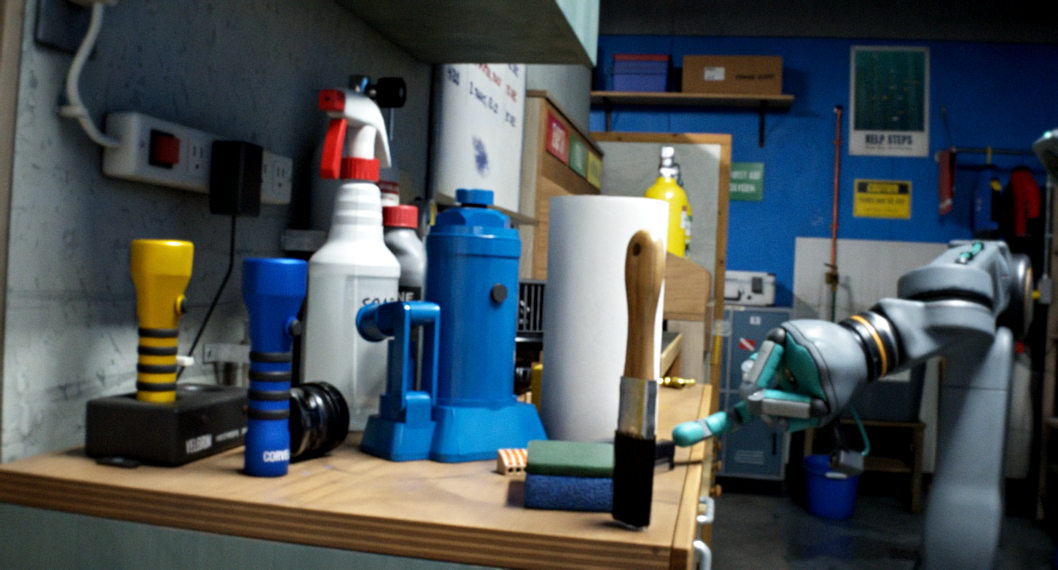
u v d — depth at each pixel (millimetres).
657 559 589
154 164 824
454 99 1810
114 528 662
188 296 959
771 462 4935
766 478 4939
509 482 747
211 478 701
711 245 3547
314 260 944
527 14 1295
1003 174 5150
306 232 1164
